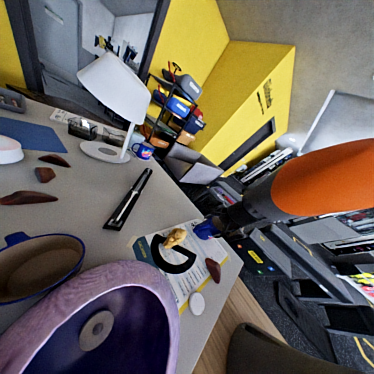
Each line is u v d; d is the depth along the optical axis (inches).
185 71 69.26
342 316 47.99
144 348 6.03
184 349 7.32
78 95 125.01
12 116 15.57
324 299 46.18
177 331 4.74
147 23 88.19
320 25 39.43
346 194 5.24
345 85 51.77
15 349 3.02
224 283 12.25
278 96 72.53
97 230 10.07
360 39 37.01
